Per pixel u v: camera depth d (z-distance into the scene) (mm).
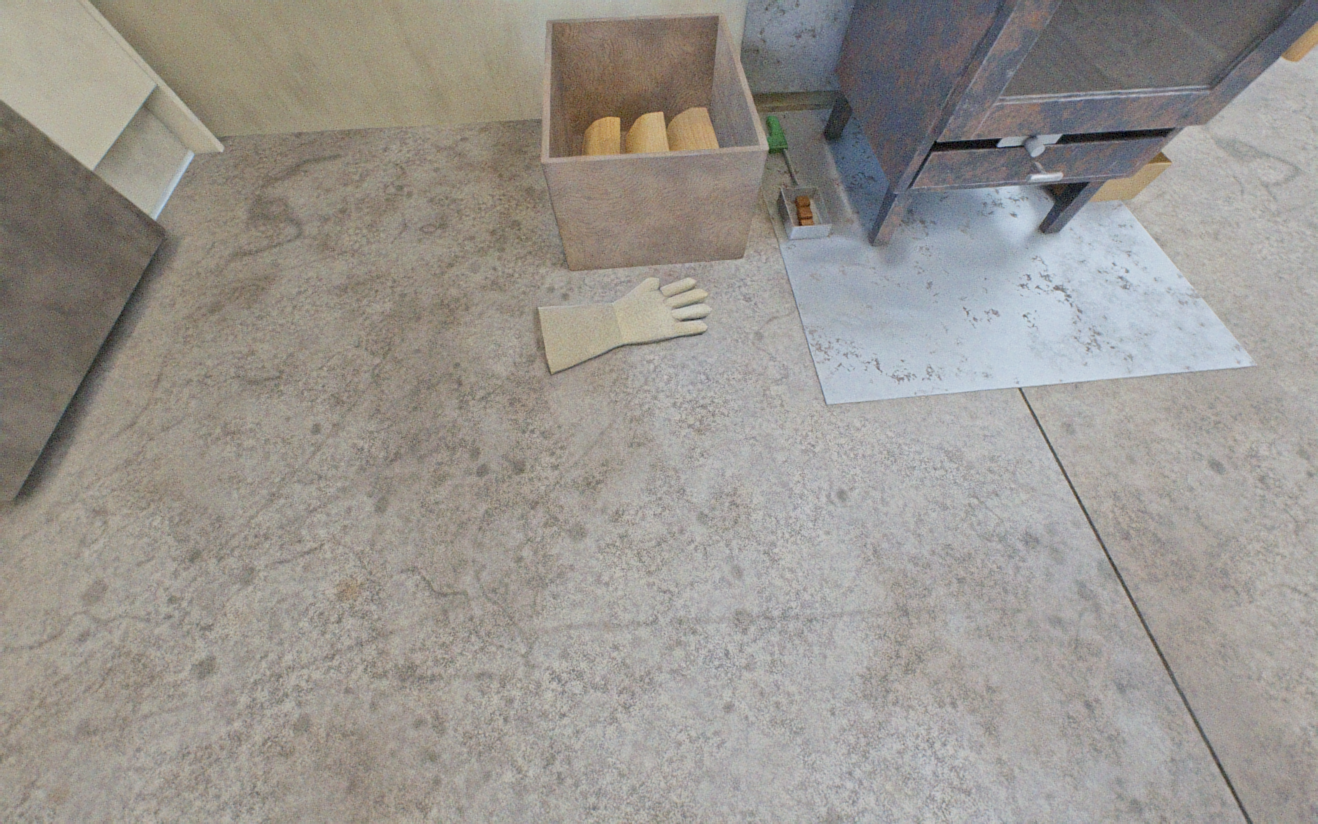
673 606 613
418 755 537
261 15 886
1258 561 644
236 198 980
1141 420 746
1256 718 558
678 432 731
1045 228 933
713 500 680
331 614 606
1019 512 675
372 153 1054
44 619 601
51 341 686
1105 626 605
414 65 989
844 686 571
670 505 676
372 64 979
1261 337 825
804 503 679
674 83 991
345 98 1034
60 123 752
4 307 638
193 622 600
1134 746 545
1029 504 680
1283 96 1183
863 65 852
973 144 813
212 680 570
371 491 684
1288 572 638
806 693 568
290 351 799
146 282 870
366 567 634
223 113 1036
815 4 936
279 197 983
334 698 562
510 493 683
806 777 529
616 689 568
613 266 887
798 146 1069
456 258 903
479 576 629
